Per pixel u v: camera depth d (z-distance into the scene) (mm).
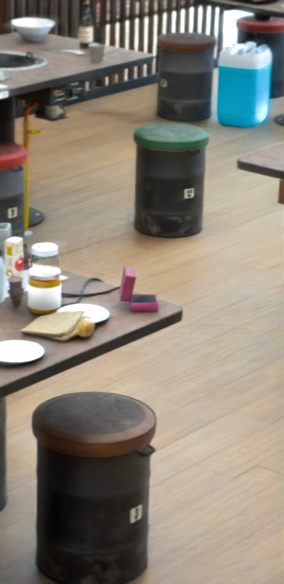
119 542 4462
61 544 4465
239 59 9118
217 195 8000
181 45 9189
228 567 4619
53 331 4255
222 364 6004
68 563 4474
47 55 7457
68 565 4477
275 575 4584
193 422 5523
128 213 7690
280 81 9926
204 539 4768
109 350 4244
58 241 7275
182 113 9333
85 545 4443
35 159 8518
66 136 8964
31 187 8044
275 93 9927
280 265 7054
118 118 9369
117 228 7472
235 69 9139
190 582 4536
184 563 4634
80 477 4375
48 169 8349
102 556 4458
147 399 5691
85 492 4389
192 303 6590
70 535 4443
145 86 10136
